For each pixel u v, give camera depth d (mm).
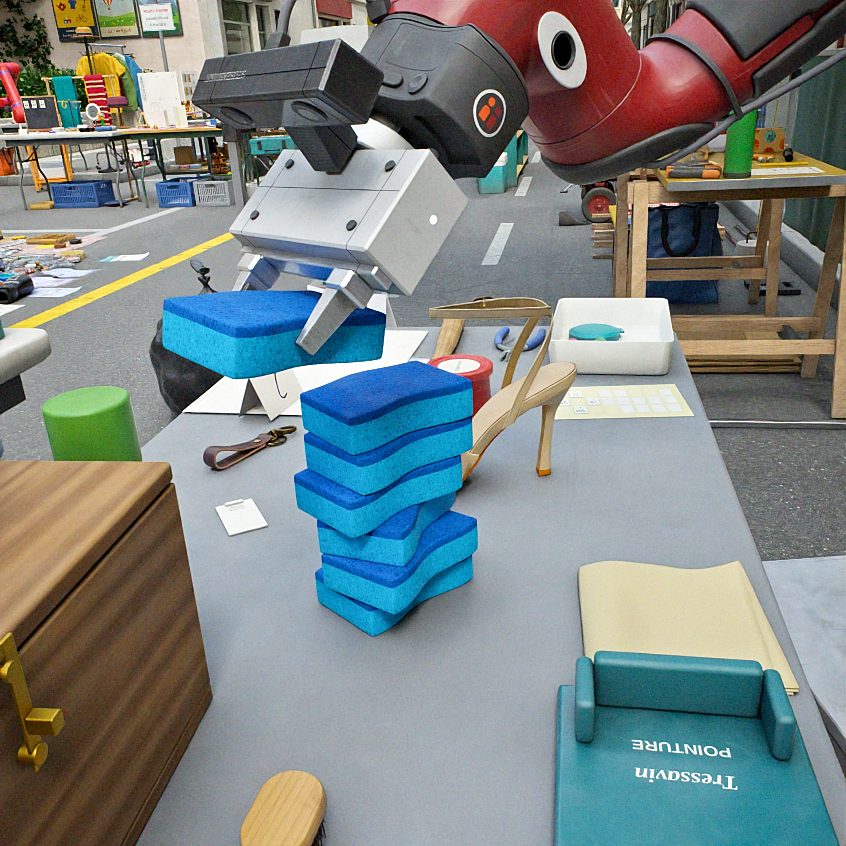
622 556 655
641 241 2693
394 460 547
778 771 437
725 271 3638
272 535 714
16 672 314
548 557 659
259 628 593
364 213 419
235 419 968
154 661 448
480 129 434
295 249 458
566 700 492
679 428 878
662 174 2649
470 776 459
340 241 418
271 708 517
